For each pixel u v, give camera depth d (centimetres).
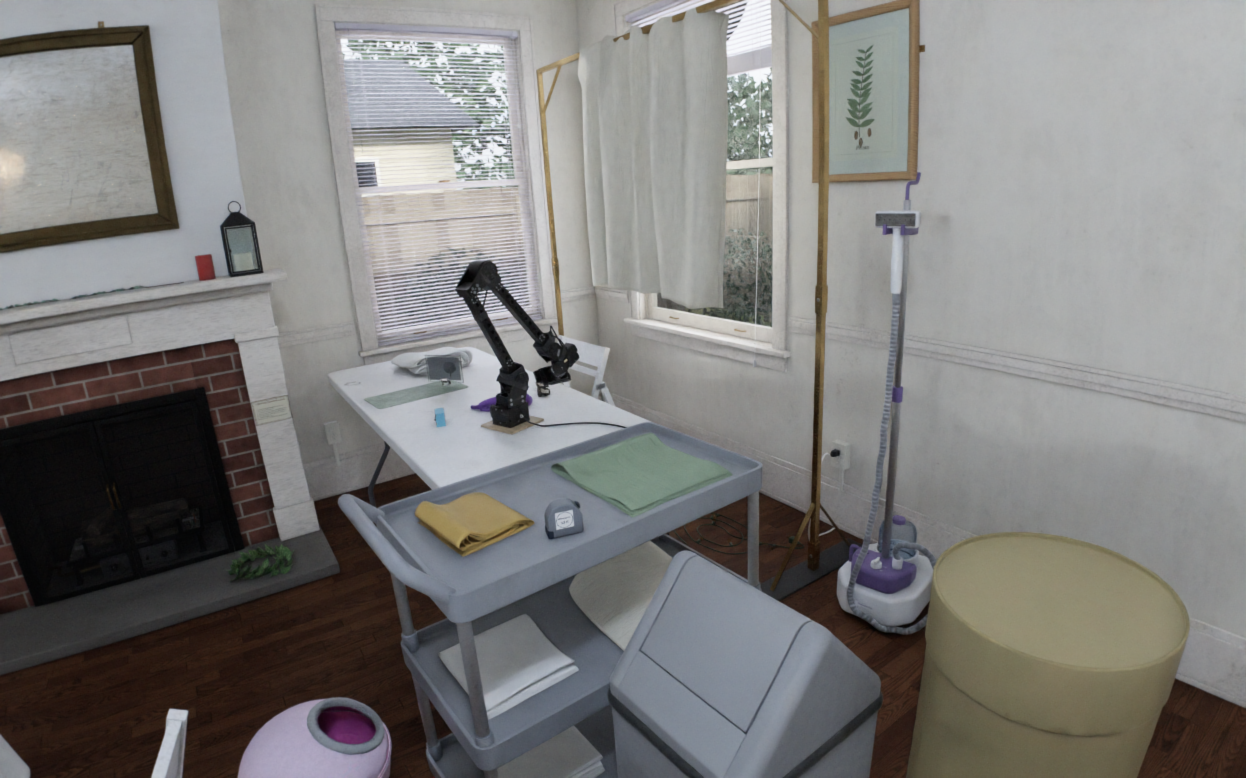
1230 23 140.9
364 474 362.8
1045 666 89.0
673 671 110.3
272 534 298.1
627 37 287.7
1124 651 89.7
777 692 96.9
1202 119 153.7
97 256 237.4
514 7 357.8
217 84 249.2
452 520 130.2
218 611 251.6
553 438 214.2
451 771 155.4
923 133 223.2
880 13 223.2
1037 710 91.1
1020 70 191.1
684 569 119.2
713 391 348.0
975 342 224.1
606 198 314.9
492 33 354.2
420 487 360.3
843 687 103.6
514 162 387.7
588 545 123.2
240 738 186.3
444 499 149.5
